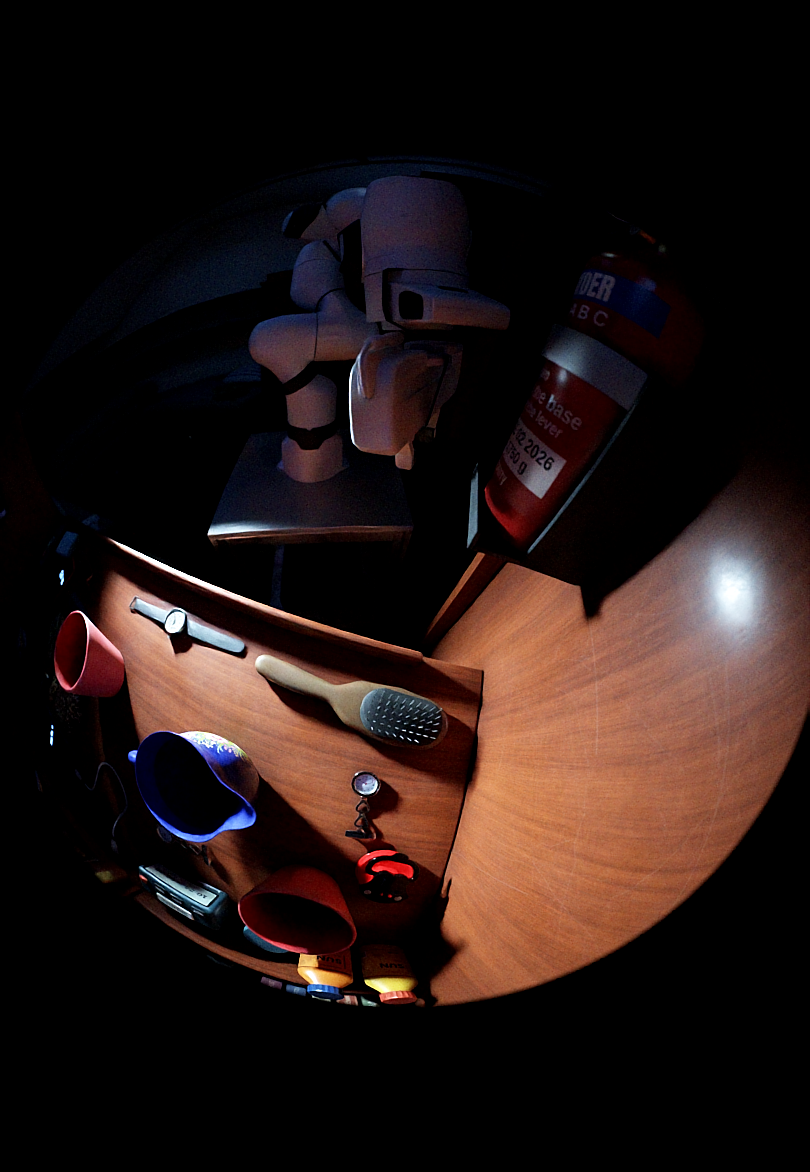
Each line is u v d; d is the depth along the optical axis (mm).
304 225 120
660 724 77
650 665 100
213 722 230
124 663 221
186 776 162
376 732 252
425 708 275
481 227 249
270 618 295
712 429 56
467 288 115
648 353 50
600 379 77
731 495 53
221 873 117
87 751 118
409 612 1256
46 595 178
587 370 78
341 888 150
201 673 256
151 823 117
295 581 951
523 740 195
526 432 135
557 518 140
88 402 617
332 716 270
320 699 265
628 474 100
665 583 103
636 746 86
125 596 268
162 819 83
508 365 1091
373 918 125
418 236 68
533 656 232
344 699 267
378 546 1426
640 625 117
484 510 194
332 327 315
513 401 1265
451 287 101
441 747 271
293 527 513
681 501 93
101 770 117
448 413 956
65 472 489
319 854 175
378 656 313
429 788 242
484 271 132
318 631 295
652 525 119
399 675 311
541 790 142
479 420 939
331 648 312
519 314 531
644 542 125
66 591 218
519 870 103
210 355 1174
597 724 124
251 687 265
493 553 183
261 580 1191
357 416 164
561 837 95
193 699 236
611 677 128
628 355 59
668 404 60
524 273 402
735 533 52
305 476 577
